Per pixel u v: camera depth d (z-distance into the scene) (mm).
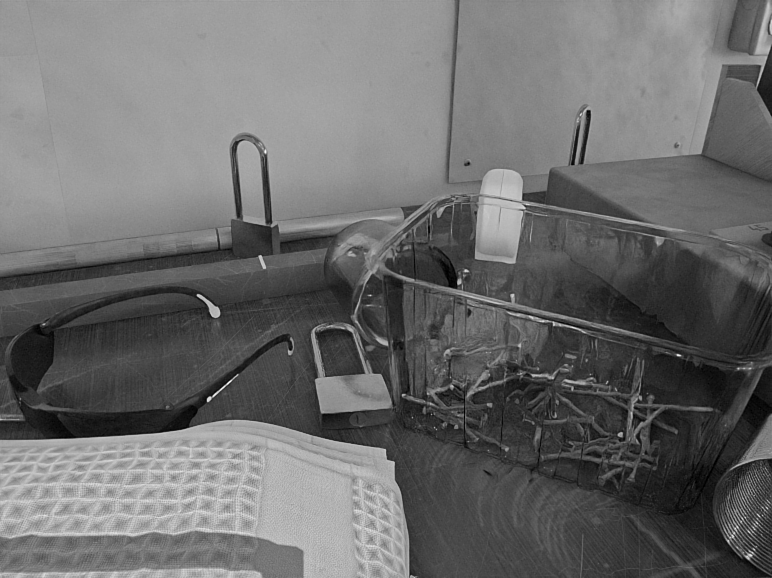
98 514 227
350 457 309
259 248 524
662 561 276
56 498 233
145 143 547
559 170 521
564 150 681
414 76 597
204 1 510
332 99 582
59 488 237
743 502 290
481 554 280
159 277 452
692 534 289
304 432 349
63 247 511
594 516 299
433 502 306
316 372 385
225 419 358
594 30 627
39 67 493
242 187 593
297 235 564
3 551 211
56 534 218
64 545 214
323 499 259
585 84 652
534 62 622
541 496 310
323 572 224
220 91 547
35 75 495
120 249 519
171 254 536
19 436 341
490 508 303
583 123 673
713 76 709
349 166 618
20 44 481
